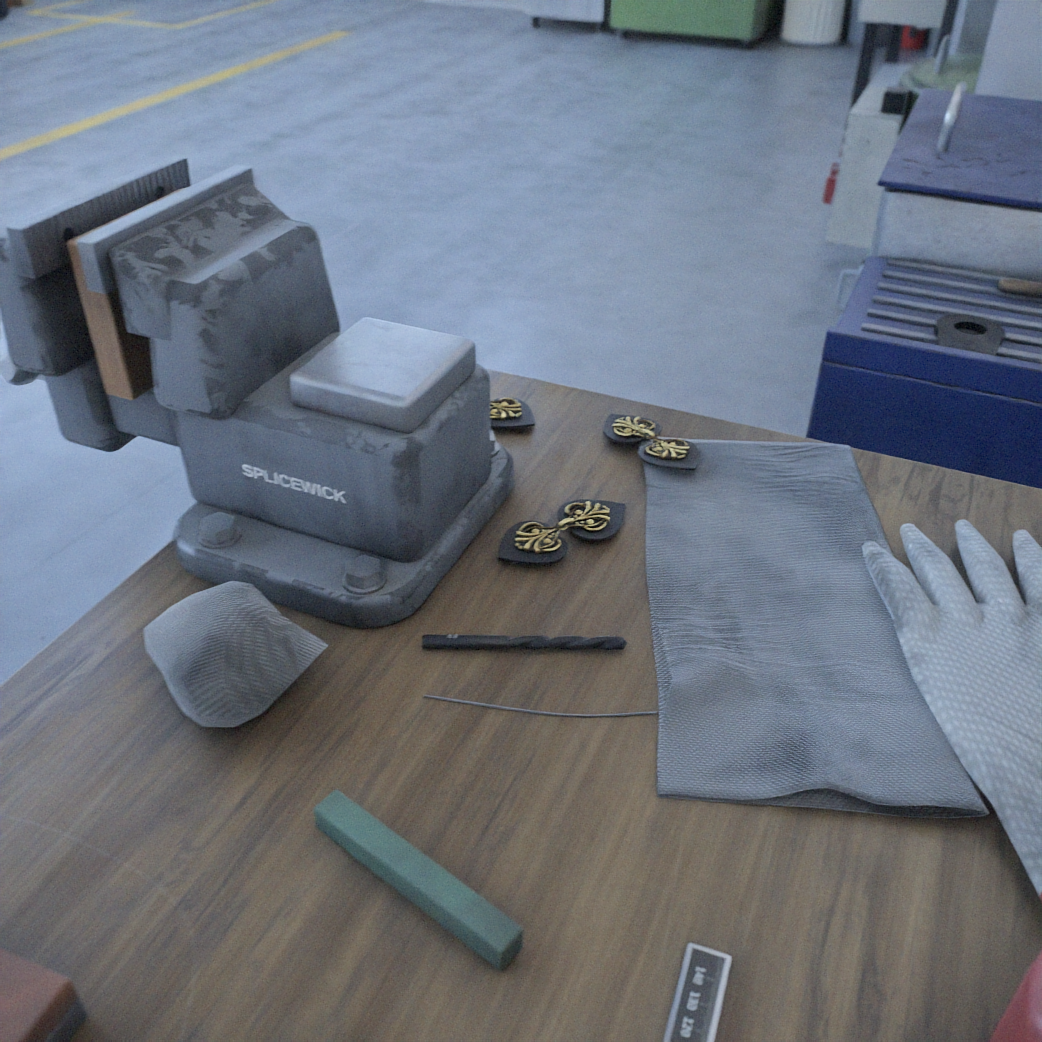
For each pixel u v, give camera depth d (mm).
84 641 512
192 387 510
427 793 436
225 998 363
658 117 4383
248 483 543
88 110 4471
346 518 526
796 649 505
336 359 517
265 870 405
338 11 6321
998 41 1202
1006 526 591
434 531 535
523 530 576
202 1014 358
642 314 2791
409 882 387
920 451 784
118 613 529
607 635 516
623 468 640
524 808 430
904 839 418
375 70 5065
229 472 545
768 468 636
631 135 4164
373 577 510
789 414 2359
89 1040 350
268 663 456
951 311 842
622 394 2433
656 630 518
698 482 623
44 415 2350
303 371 507
